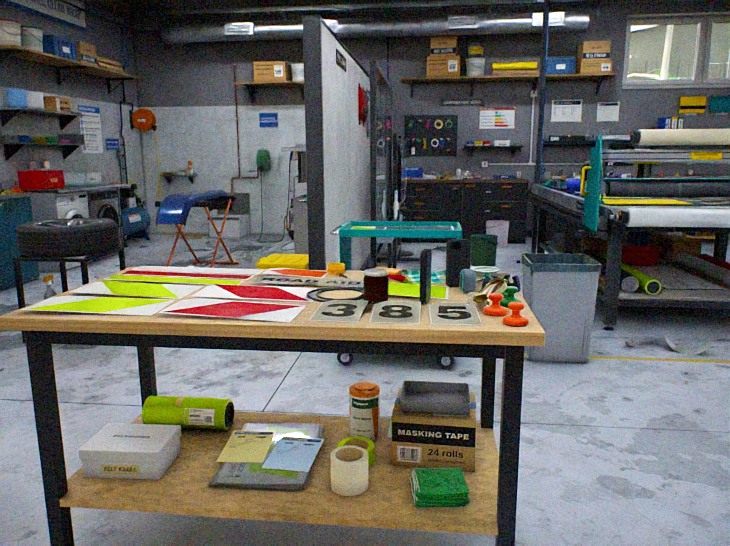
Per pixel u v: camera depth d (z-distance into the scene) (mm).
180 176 9346
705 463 2416
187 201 5755
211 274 2036
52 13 7079
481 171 8803
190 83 9043
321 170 3859
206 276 2002
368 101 6544
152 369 2216
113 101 8487
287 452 1888
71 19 7450
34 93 6505
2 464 2438
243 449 1909
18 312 1577
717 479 2298
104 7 8217
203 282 1912
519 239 8253
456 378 3341
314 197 3899
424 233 3307
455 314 1512
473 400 1915
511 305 1430
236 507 1627
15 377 3393
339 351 1491
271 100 8953
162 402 2079
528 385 3235
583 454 2493
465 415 1804
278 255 4340
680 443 2583
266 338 1507
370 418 1968
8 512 2110
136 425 1917
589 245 5819
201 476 1785
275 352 3796
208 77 8994
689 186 3954
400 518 1574
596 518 2057
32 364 1592
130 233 8376
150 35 8971
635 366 3513
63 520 1689
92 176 7272
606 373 3404
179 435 1905
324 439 2012
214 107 9072
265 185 9218
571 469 2376
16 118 6520
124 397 3105
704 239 8576
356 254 5719
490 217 8240
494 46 8445
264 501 1655
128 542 1943
